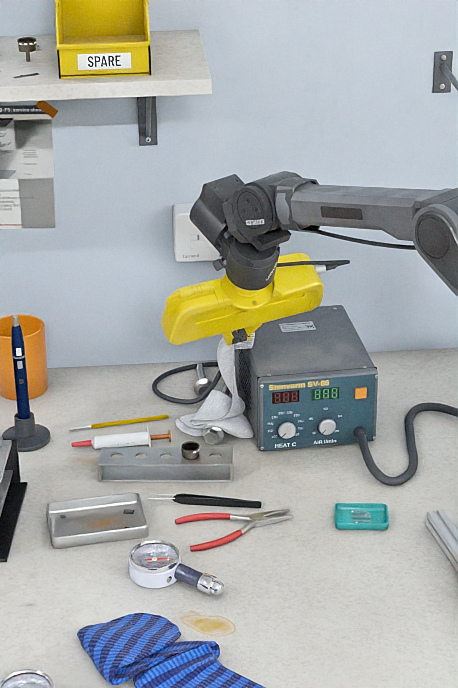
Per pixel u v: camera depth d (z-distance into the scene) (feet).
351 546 5.412
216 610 5.080
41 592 5.186
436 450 6.014
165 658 4.724
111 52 5.424
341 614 5.051
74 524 5.553
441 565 5.299
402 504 5.659
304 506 5.655
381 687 4.710
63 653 4.883
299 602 5.114
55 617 5.057
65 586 5.216
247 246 5.523
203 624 5.009
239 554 5.377
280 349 6.087
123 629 4.917
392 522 5.549
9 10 5.967
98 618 5.049
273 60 6.154
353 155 6.376
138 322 6.656
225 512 5.625
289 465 5.925
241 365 6.324
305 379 5.867
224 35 6.088
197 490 5.767
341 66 6.190
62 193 6.344
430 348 6.843
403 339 6.809
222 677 4.740
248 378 6.125
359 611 5.064
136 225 6.440
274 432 5.953
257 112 6.251
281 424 5.907
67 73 5.446
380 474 5.771
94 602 5.130
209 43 6.098
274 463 5.940
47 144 6.235
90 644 4.842
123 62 5.444
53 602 5.133
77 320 6.626
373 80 6.230
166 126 6.246
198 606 5.102
